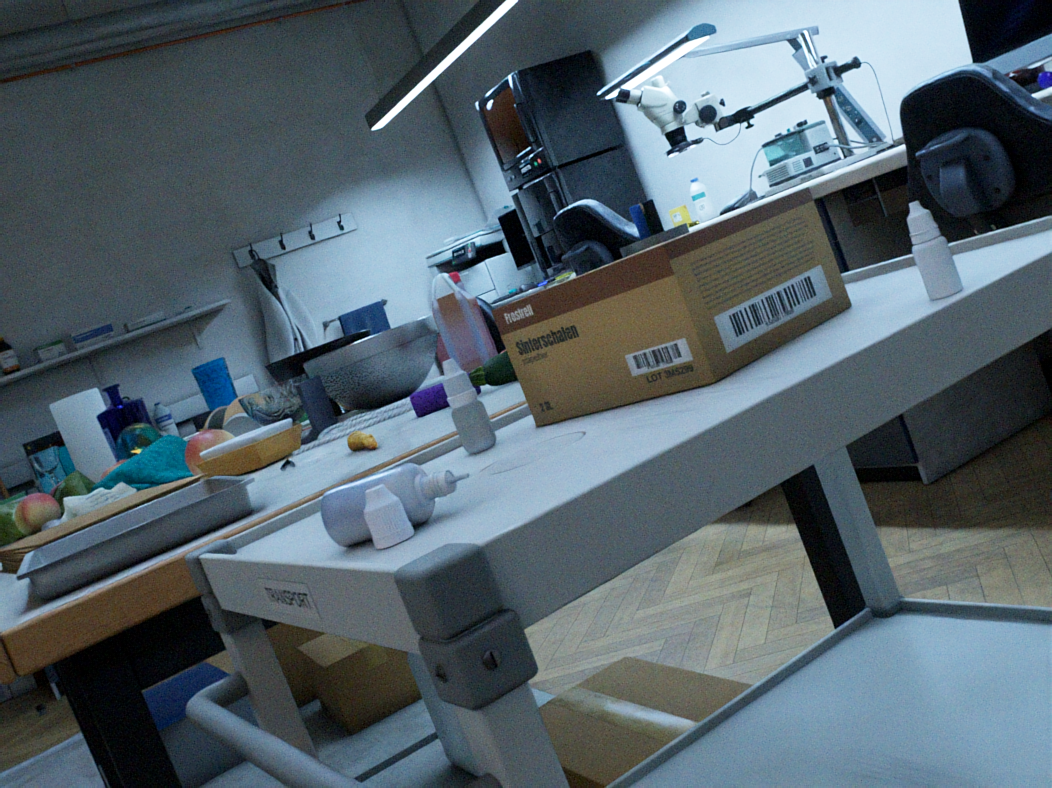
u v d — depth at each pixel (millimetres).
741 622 2811
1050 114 2395
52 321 5927
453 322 1763
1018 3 3343
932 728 830
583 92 5418
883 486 3484
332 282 6608
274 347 6305
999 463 3265
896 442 3336
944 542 2813
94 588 901
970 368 590
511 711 440
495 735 436
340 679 2429
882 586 1058
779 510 3667
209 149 6373
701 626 2892
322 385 1844
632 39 5239
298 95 6630
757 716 959
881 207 3089
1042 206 3602
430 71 5439
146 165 6214
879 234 3328
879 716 878
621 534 476
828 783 810
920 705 870
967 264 789
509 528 453
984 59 3486
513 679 439
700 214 4769
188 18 6060
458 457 826
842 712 908
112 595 885
